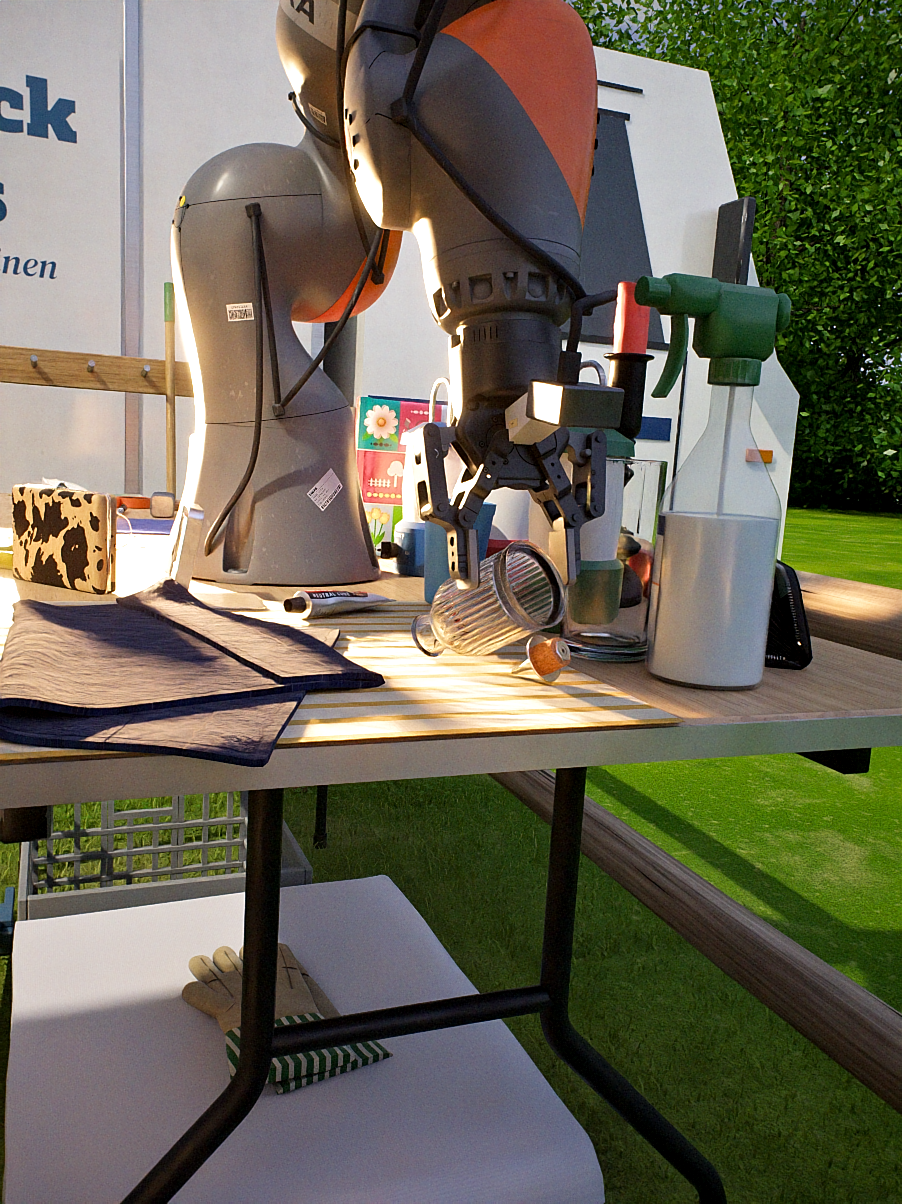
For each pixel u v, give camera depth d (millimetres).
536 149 616
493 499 985
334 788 2604
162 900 1422
